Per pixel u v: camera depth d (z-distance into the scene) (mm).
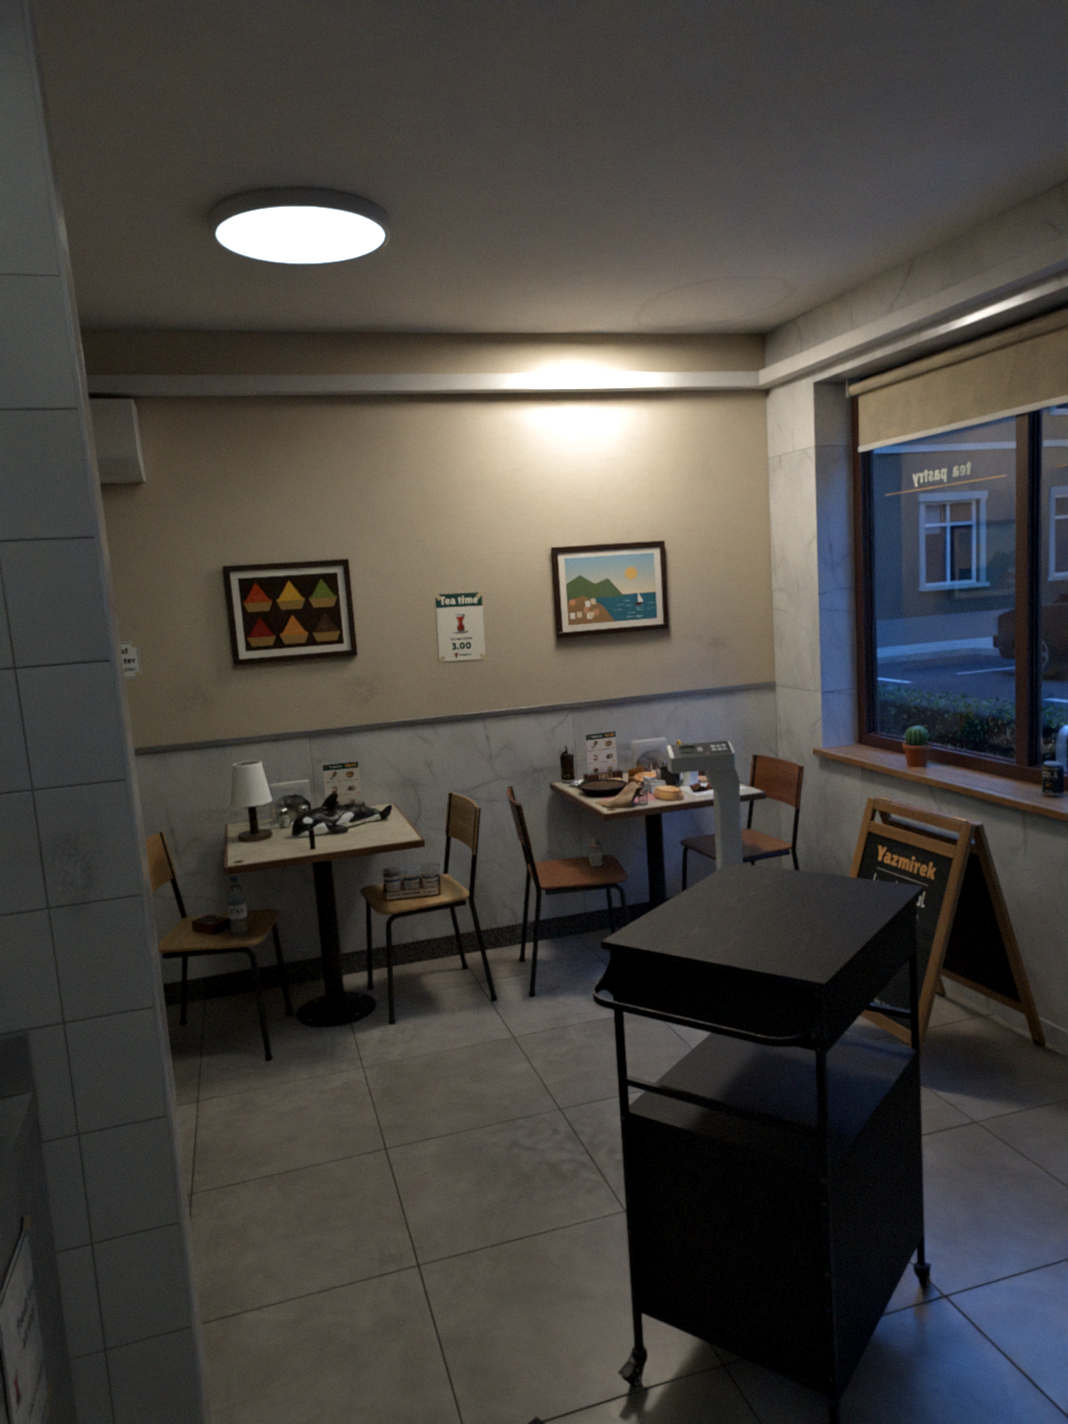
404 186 2721
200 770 4215
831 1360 1867
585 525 4585
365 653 4360
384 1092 3420
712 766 3292
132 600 4065
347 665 4343
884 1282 2095
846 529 4526
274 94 2186
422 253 3270
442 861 4566
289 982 4417
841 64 2228
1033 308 3332
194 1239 2714
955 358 3744
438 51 2055
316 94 2197
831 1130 1962
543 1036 3753
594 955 4515
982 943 3499
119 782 1685
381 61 2079
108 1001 1720
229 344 4064
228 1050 3822
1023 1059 3365
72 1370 1773
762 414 4778
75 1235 1748
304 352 4150
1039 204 3148
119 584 4045
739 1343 2000
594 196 2883
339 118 2313
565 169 2680
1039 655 3614
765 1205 1917
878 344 3947
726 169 2758
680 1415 2051
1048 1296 2311
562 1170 2904
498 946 4683
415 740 4467
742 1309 1984
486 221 3021
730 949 1929
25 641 1620
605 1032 3752
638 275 3671
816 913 2095
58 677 1641
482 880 4633
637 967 2008
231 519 4140
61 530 1617
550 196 2860
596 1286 2428
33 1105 1668
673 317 4313
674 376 4539
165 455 4041
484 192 2799
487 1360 2225
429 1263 2550
